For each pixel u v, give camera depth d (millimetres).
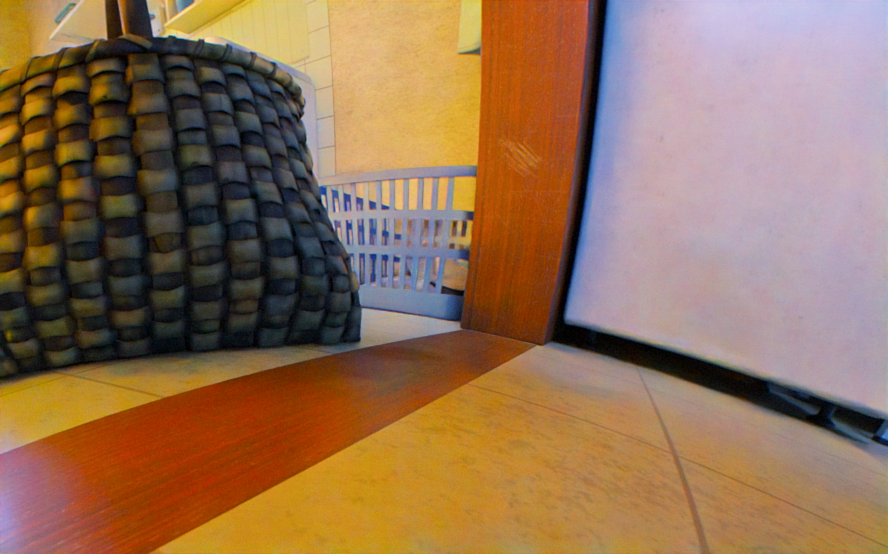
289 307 312
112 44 180
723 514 93
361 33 623
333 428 182
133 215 247
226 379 266
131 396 252
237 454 166
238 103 213
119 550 121
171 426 200
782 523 80
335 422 188
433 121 659
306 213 265
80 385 295
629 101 191
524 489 125
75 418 229
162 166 225
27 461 185
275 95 227
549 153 276
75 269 275
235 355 333
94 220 250
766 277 166
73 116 206
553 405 204
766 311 180
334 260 289
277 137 237
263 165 236
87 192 235
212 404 223
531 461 142
